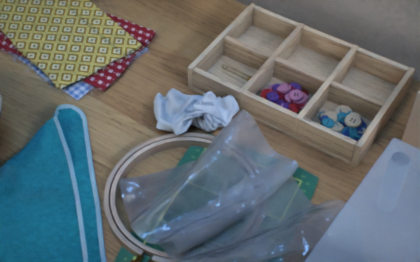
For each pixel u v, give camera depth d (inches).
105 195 25.70
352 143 26.39
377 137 28.21
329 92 28.84
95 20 32.38
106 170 27.01
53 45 31.28
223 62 30.78
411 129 26.63
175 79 30.34
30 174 26.74
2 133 28.24
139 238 24.88
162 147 27.53
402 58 31.24
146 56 31.30
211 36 32.22
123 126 28.52
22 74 30.48
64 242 24.61
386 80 30.00
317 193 26.35
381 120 27.45
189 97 27.75
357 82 30.00
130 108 29.19
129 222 25.44
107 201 25.52
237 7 33.61
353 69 30.53
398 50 31.09
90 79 30.08
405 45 30.69
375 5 30.30
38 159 27.21
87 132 28.19
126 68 30.78
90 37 31.65
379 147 27.86
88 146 27.72
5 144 27.86
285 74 29.63
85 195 26.14
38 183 26.45
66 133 28.14
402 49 30.93
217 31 32.45
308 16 32.97
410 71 28.92
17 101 29.41
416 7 29.15
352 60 30.03
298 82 29.50
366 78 30.16
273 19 31.43
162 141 27.43
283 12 33.76
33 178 26.61
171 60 31.14
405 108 29.27
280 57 29.98
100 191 26.35
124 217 25.58
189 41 31.98
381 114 27.32
